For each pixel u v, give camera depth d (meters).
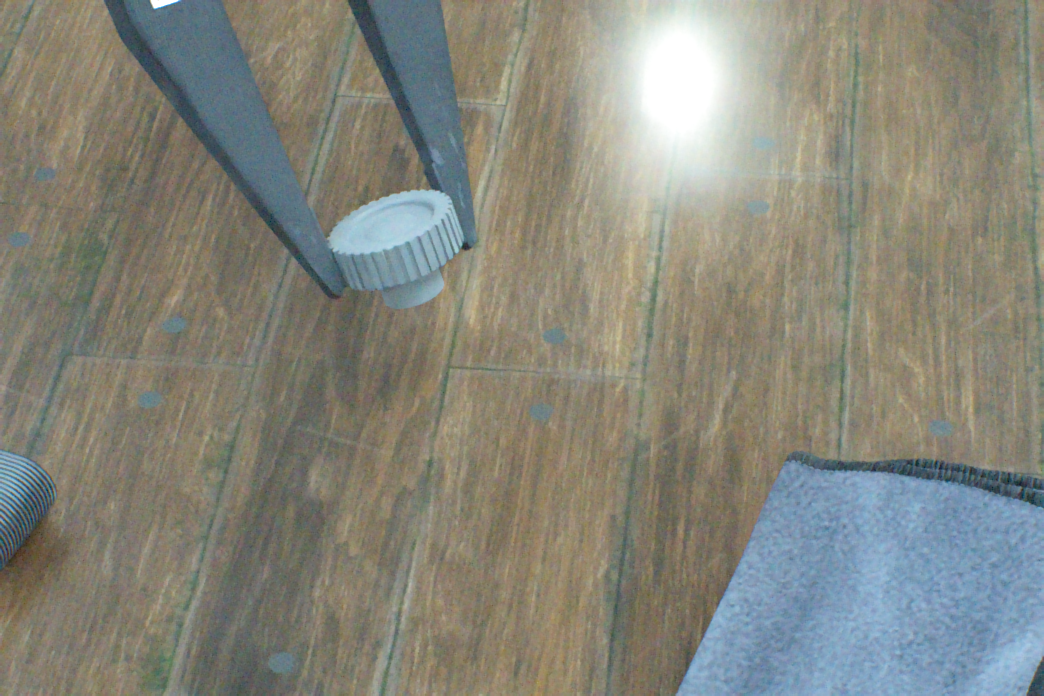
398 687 1.229
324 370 1.392
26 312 1.431
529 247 1.464
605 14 1.628
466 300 1.431
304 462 1.341
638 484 1.325
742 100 1.560
